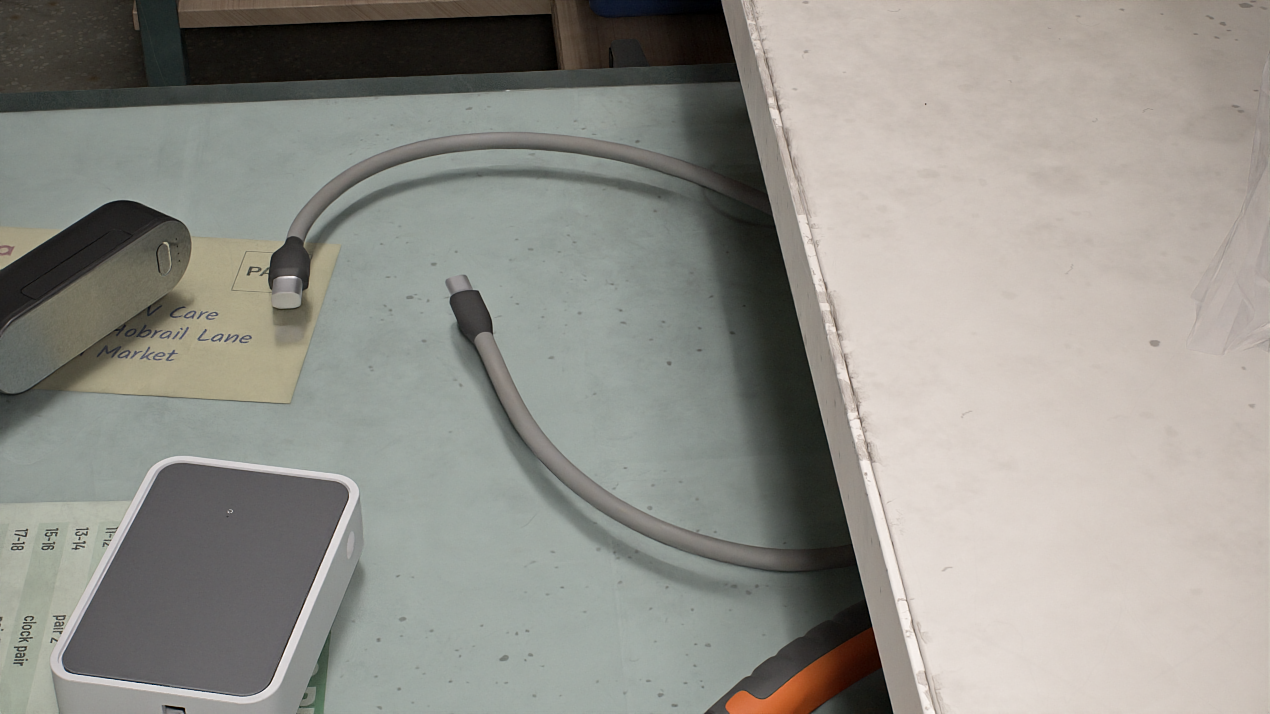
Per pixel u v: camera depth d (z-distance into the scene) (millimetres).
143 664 688
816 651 689
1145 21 521
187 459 762
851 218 458
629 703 723
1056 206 462
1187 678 359
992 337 428
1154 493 394
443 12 2082
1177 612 371
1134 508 391
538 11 2090
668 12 1644
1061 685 358
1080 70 504
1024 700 355
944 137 482
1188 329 430
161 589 713
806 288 450
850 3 526
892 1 527
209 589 713
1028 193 466
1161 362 422
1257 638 366
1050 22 520
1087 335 429
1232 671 361
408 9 2077
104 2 2681
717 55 1607
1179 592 375
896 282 441
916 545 383
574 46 1615
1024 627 368
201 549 727
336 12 2072
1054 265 446
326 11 2071
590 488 776
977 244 451
